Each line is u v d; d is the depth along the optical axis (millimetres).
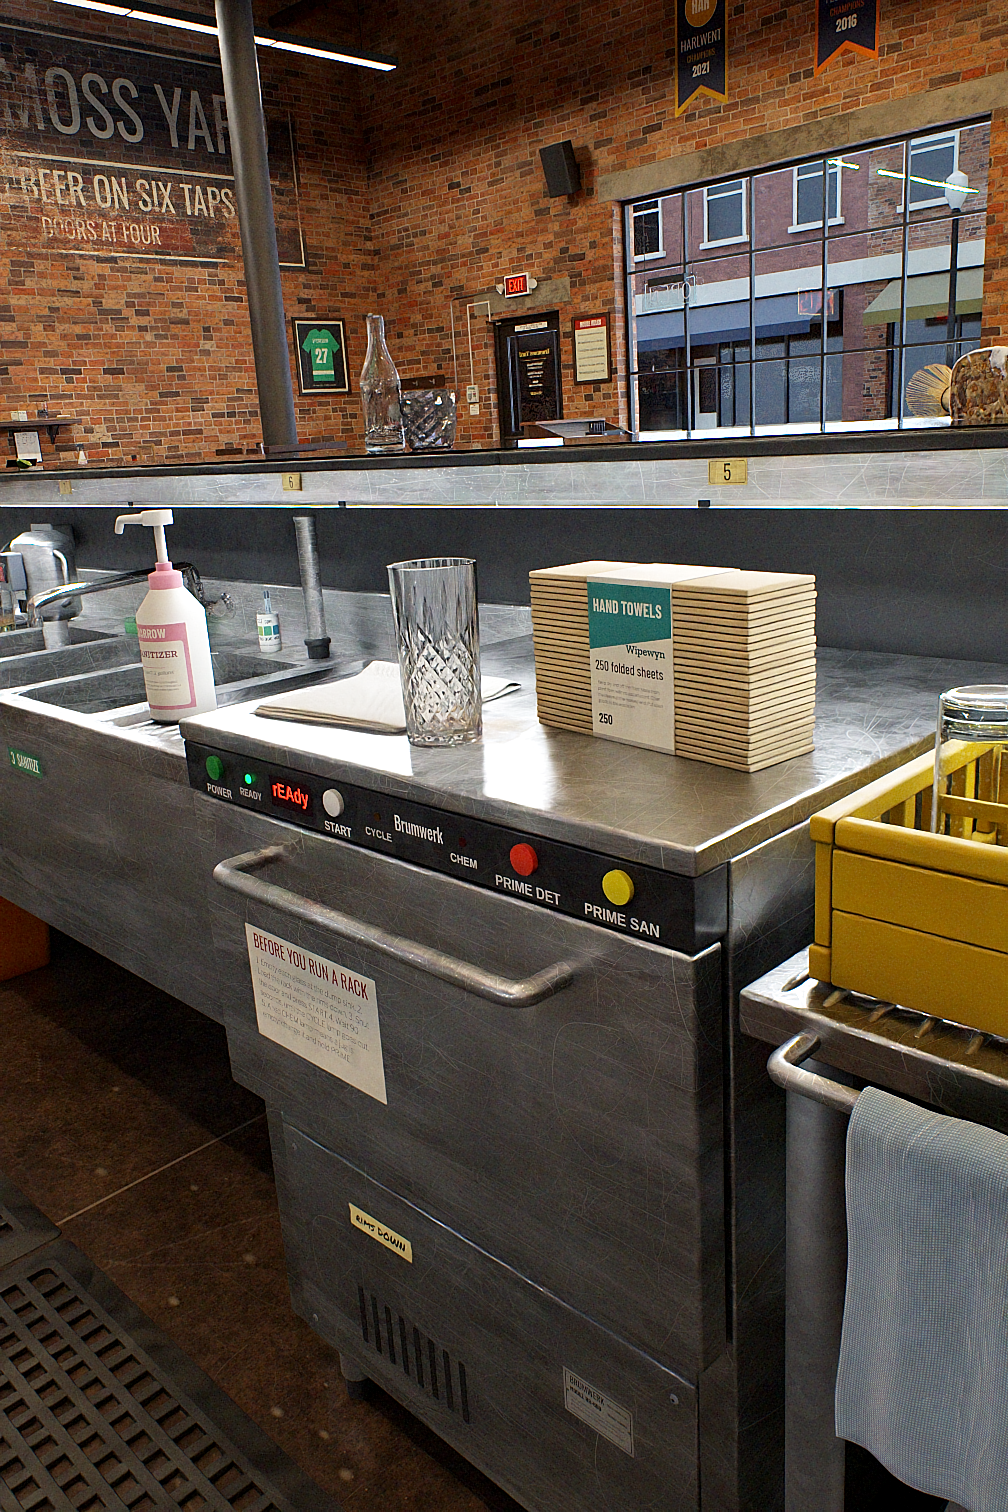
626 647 907
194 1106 1984
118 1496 1244
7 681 1993
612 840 744
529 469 1163
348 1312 1235
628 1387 923
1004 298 8241
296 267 12086
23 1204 1747
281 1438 1313
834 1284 751
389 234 12500
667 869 717
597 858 760
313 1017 1071
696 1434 879
